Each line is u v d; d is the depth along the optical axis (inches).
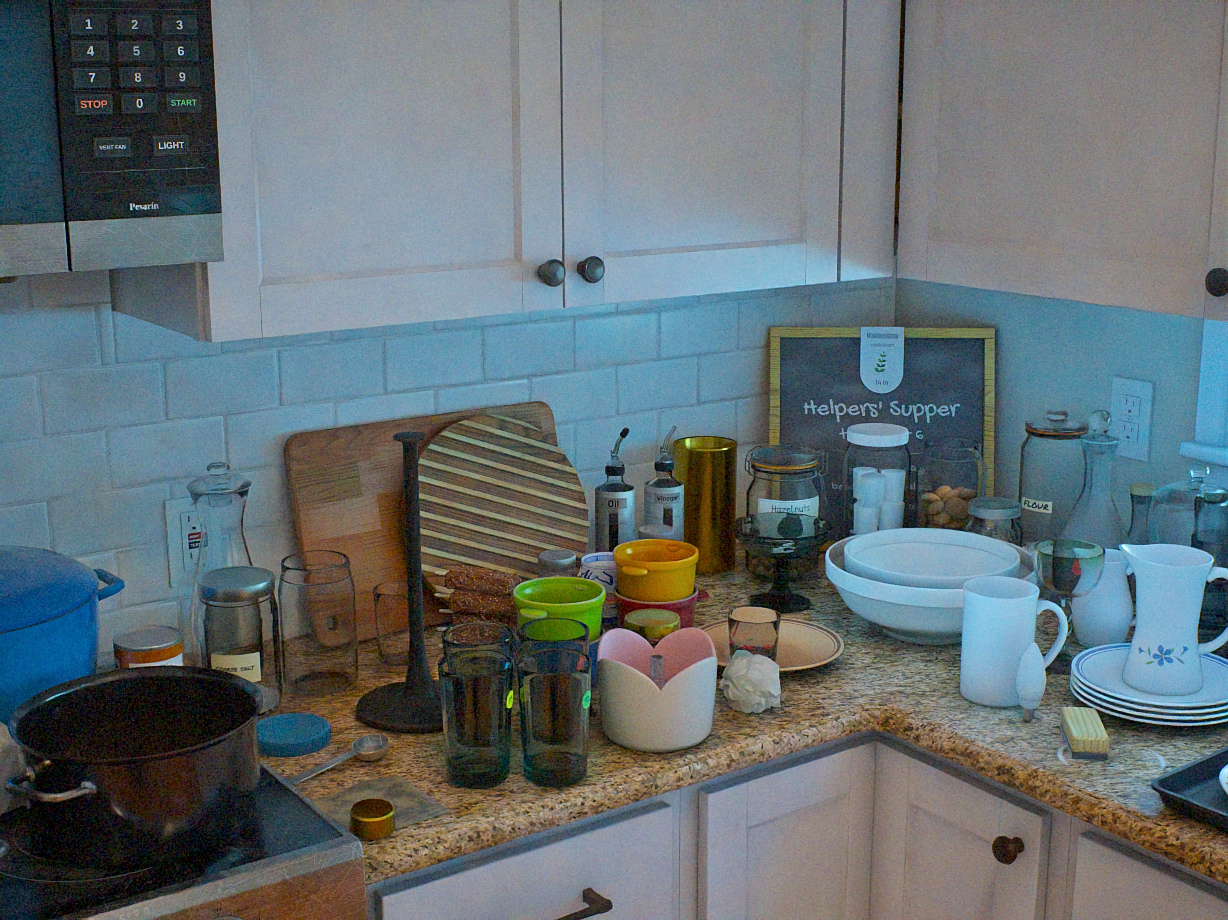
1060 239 78.17
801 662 79.44
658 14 75.91
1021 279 80.23
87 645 66.06
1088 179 76.27
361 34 67.41
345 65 67.26
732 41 78.73
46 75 57.22
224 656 71.85
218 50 63.73
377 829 61.03
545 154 73.46
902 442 92.13
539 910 66.05
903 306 105.09
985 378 98.26
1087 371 93.33
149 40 59.13
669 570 80.89
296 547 83.67
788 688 76.67
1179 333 87.71
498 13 70.97
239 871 56.65
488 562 85.74
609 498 88.96
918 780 73.92
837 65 82.59
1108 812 63.98
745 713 73.64
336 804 64.14
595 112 74.60
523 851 65.15
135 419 77.39
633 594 81.70
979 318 99.74
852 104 83.68
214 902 55.71
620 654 72.87
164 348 77.54
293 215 67.19
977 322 99.92
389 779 66.54
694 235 79.61
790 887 74.95
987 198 81.68
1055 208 78.16
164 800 56.59
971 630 74.01
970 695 74.64
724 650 81.16
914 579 79.76
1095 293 76.55
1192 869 61.05
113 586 69.07
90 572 68.04
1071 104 76.48
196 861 57.66
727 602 89.52
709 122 78.84
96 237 59.37
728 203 80.47
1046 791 66.50
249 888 56.44
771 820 73.14
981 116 81.25
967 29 81.20
